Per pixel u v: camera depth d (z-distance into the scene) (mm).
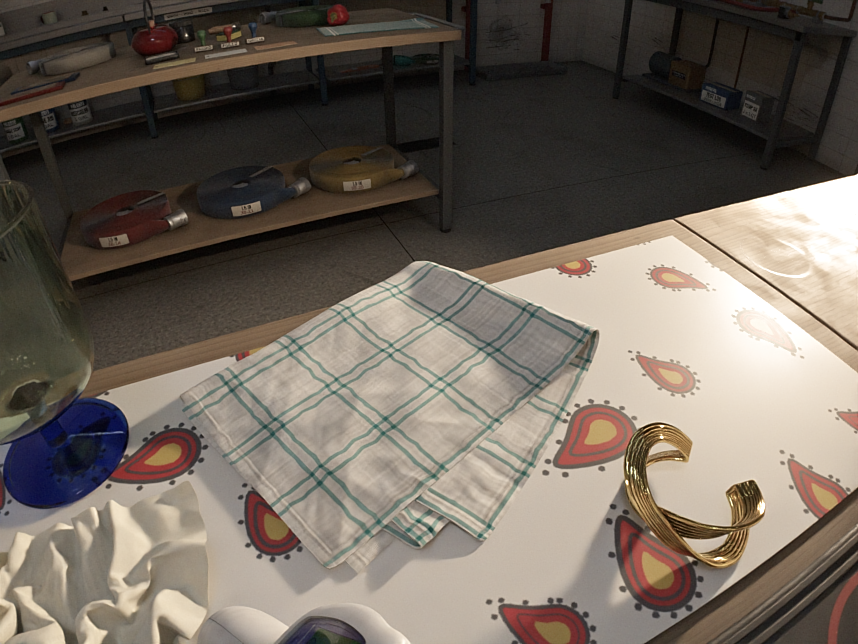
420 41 1685
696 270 448
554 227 2251
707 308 406
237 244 2176
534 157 2860
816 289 431
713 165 2838
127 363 367
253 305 1847
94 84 1362
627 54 4271
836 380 339
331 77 3627
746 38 3150
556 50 4669
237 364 346
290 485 281
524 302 380
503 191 2524
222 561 250
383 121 3354
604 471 291
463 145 3000
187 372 356
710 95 3174
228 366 361
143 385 346
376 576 246
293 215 1981
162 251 1803
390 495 275
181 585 237
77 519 250
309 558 253
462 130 3200
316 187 2169
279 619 228
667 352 367
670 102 3803
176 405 333
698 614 226
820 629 193
